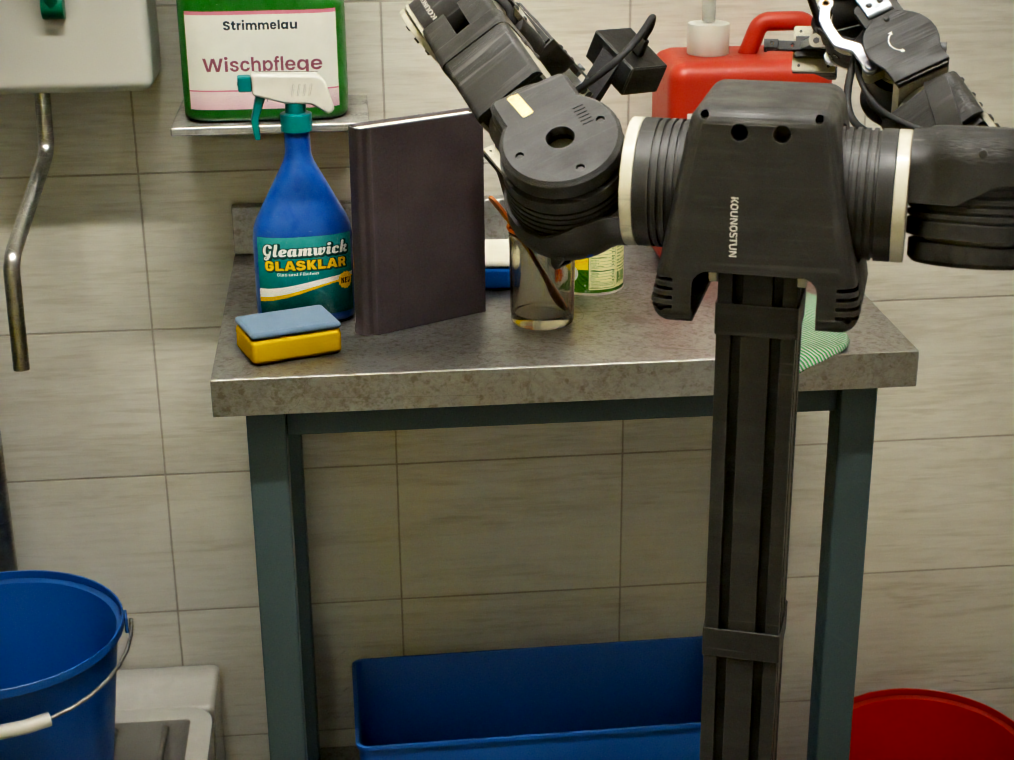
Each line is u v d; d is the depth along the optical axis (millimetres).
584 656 2181
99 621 1960
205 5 1807
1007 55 2068
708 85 1853
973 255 1177
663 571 2281
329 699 2301
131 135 1996
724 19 2017
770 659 1355
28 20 1828
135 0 1832
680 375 1688
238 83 1704
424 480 2196
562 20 1998
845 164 1191
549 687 2190
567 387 1680
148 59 1861
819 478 2254
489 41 1329
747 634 1352
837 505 1793
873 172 1185
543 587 2271
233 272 1972
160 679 2218
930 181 1181
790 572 2302
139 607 2221
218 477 2165
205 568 2210
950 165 1169
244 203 2035
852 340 1734
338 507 2198
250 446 1701
